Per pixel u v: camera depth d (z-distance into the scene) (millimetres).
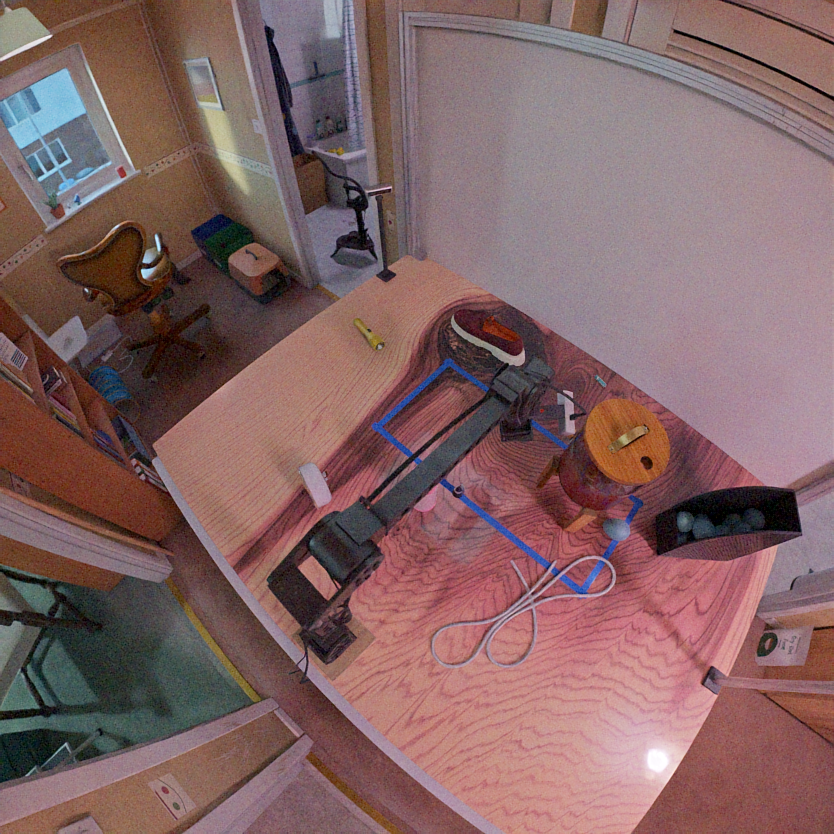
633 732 683
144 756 592
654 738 667
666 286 908
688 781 1118
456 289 1460
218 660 1498
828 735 986
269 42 2153
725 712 1272
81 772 416
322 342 1324
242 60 1433
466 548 956
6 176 1467
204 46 1505
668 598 856
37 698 1180
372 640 822
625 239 910
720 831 939
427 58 889
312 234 3202
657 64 532
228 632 1574
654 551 927
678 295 897
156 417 2214
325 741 1330
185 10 1345
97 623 1502
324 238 3159
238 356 2464
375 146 1369
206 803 613
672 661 767
